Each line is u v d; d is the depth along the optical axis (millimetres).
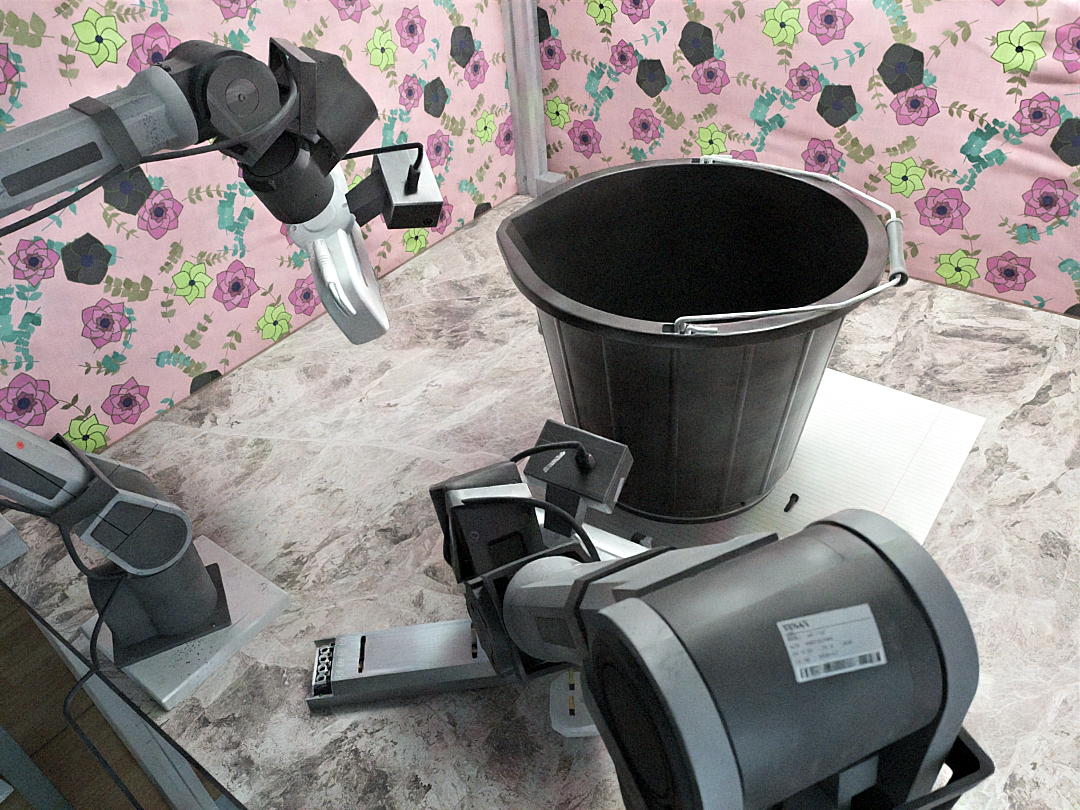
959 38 958
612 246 891
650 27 1183
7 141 517
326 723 685
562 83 1327
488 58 1288
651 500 798
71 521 616
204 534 866
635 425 728
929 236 1103
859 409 942
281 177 637
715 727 187
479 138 1333
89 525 621
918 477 852
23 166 510
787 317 625
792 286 853
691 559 255
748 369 663
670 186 872
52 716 1753
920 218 1097
